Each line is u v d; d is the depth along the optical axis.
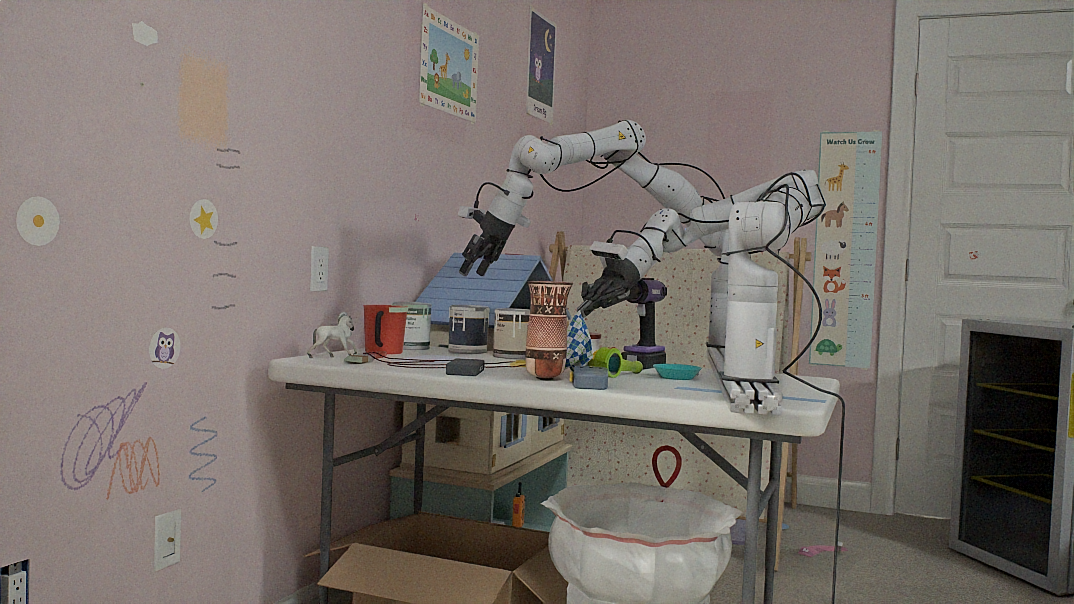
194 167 1.854
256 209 2.043
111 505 1.693
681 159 4.027
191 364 1.874
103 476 1.672
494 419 2.535
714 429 1.669
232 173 1.962
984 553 3.061
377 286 2.547
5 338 1.470
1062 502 2.759
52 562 1.575
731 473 1.945
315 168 2.245
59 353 1.569
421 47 2.706
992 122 3.556
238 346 2.009
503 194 2.073
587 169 4.193
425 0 2.721
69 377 1.591
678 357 3.336
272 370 1.998
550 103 3.742
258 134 2.037
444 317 2.577
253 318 2.052
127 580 1.738
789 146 3.851
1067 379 2.757
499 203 2.075
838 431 3.790
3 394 1.471
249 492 2.068
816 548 3.195
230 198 1.961
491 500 2.510
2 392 1.469
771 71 3.876
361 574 1.986
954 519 3.205
